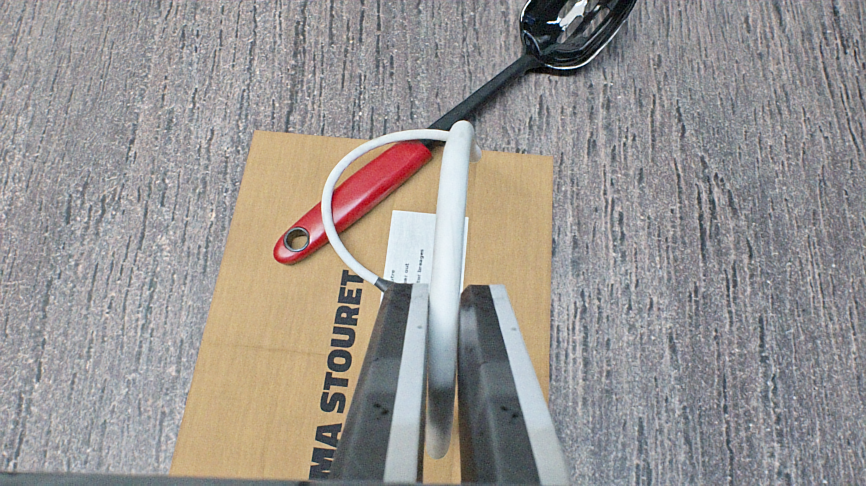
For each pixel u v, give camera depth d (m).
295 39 0.360
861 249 0.307
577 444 0.269
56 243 0.307
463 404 0.073
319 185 0.317
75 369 0.282
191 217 0.313
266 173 0.320
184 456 0.263
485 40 0.360
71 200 0.317
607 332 0.290
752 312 0.294
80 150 0.329
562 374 0.282
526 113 0.340
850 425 0.273
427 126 0.336
